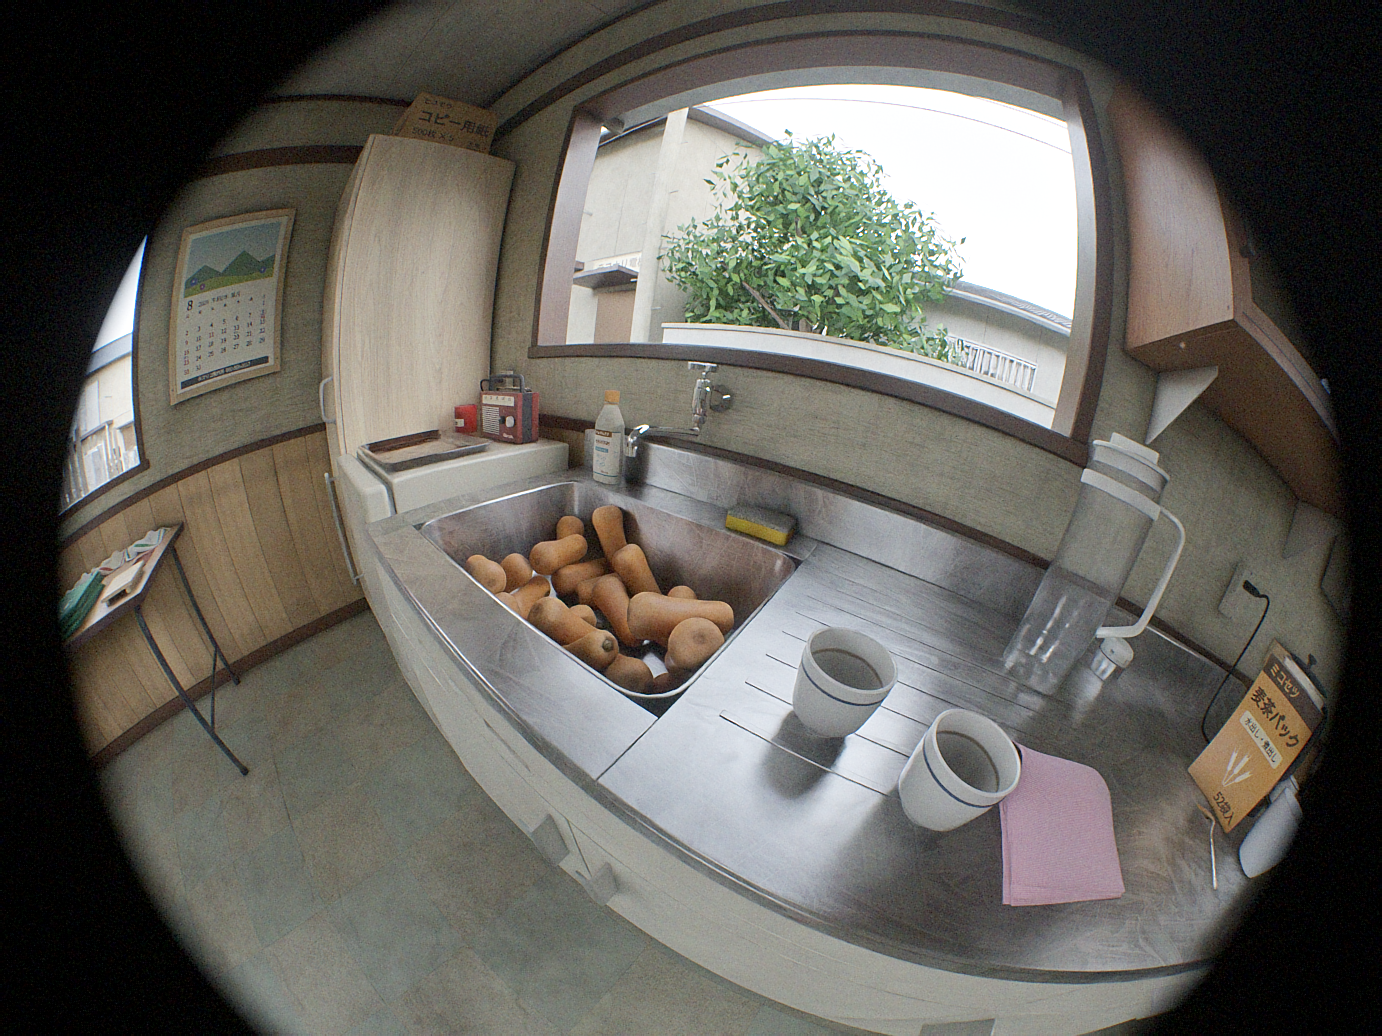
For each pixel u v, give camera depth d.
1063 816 0.161
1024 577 0.437
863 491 0.570
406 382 0.760
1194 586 0.257
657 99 0.452
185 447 0.350
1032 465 0.409
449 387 0.888
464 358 0.886
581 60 0.357
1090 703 0.289
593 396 0.807
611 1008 0.388
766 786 0.216
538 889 0.611
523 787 0.369
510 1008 0.325
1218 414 0.148
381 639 1.182
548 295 0.785
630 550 0.603
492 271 0.807
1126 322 0.220
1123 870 0.100
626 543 0.691
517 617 0.332
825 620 0.402
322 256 0.543
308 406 0.799
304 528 0.939
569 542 0.636
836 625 0.395
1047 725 0.264
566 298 0.835
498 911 0.530
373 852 0.519
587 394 0.815
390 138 0.270
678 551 0.646
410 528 0.454
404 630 0.477
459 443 0.750
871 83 0.309
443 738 0.909
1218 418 0.156
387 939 0.343
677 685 0.436
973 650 0.378
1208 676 0.224
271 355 0.561
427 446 0.712
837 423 0.559
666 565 0.670
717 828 0.186
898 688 0.312
